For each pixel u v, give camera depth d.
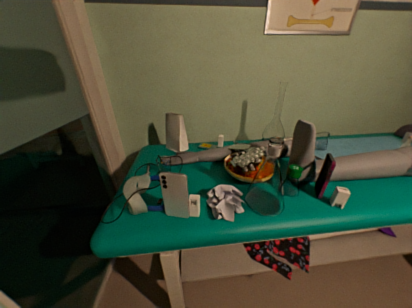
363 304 0.839
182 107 1.045
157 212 0.517
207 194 0.544
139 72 0.928
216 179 0.667
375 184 0.630
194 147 0.939
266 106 1.102
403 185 0.623
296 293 0.882
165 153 0.876
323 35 0.943
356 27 0.943
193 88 0.999
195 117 1.084
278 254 0.799
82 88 0.820
